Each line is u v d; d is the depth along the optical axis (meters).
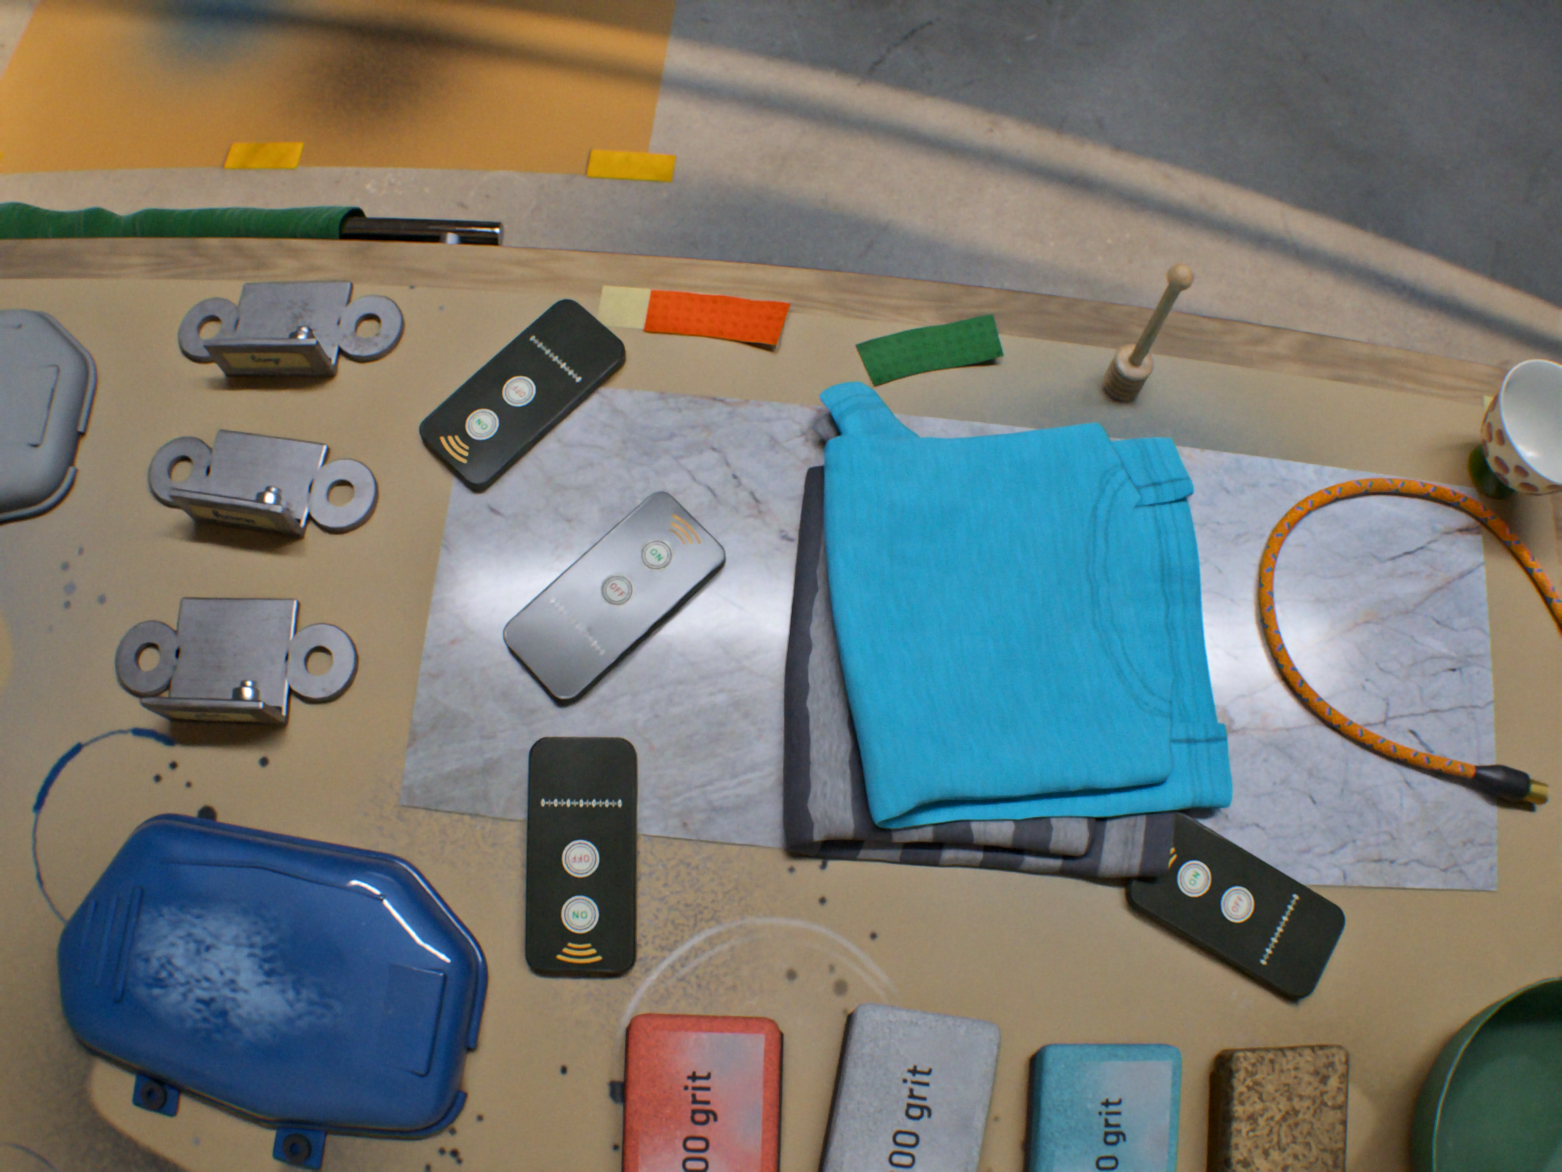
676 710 0.582
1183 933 0.547
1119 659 0.584
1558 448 0.591
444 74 1.775
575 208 1.702
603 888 0.551
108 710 0.580
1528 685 0.589
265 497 0.579
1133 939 0.554
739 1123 0.507
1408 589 0.602
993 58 1.791
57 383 0.608
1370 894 0.559
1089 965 0.550
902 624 0.574
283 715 0.572
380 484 0.614
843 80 1.772
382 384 0.630
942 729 0.549
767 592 0.599
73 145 1.750
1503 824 0.568
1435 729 0.581
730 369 0.633
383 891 0.535
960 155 1.735
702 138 1.738
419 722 0.579
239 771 0.572
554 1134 0.527
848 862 0.564
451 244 0.657
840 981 0.549
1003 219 1.704
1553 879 0.559
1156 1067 0.514
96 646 0.589
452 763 0.574
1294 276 1.688
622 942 0.545
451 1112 0.523
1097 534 0.596
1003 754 0.552
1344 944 0.552
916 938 0.554
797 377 0.632
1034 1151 0.511
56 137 1.756
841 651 0.567
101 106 1.772
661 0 1.817
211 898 0.530
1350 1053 0.537
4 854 0.557
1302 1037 0.540
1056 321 0.644
